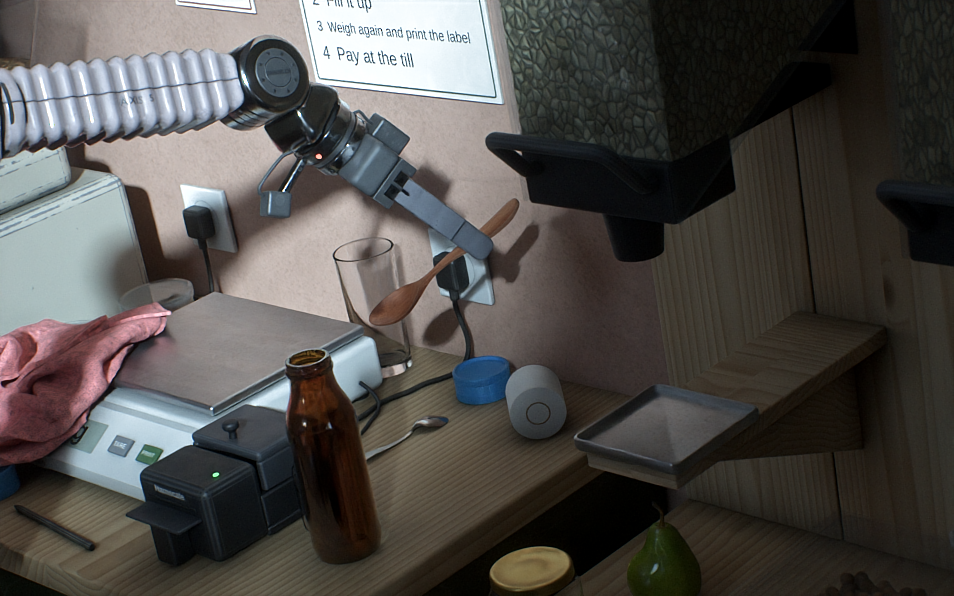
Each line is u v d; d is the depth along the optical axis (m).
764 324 1.986
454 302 2.296
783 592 1.960
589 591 2.022
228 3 2.411
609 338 2.182
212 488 1.964
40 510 2.178
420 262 2.357
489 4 2.111
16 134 1.703
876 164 1.816
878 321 1.885
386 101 2.287
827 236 1.888
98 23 2.624
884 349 1.893
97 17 2.620
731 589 1.980
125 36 2.593
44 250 2.507
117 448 2.176
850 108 1.812
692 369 2.080
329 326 2.290
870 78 1.785
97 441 2.207
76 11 2.648
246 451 2.009
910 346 1.871
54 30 2.702
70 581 2.045
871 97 1.792
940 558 1.947
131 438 2.179
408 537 1.978
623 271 2.127
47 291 2.519
